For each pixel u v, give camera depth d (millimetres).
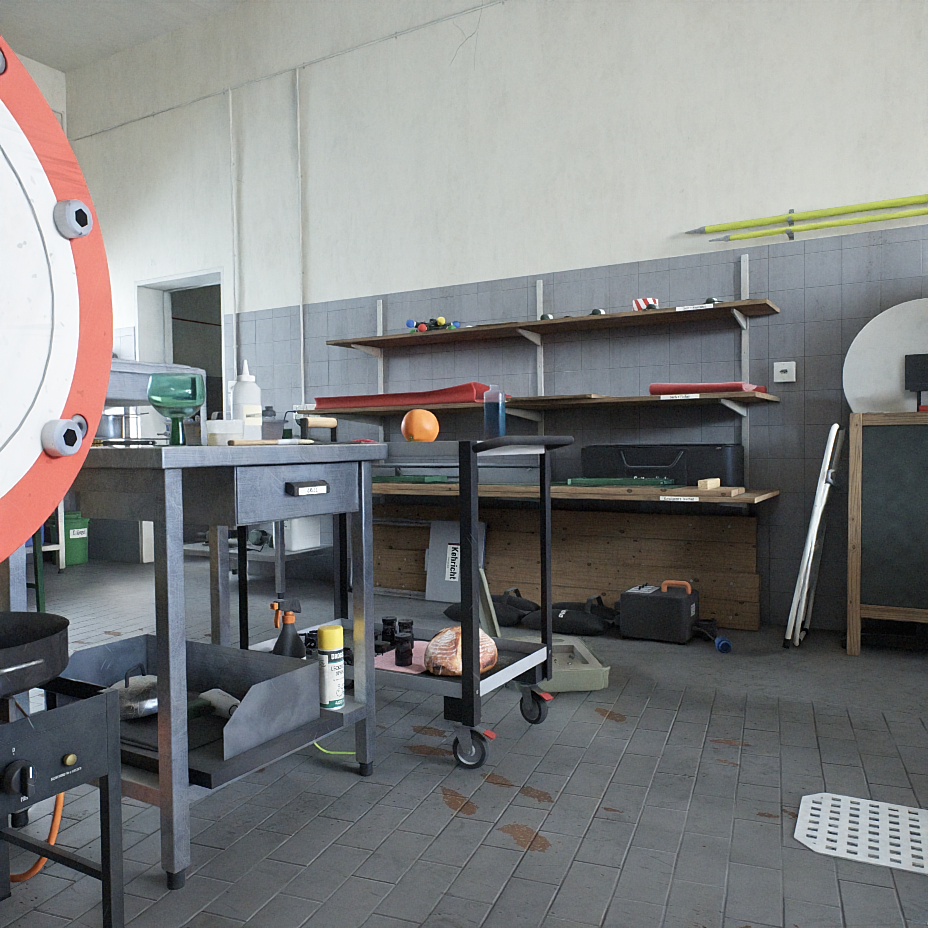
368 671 2056
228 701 1812
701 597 3687
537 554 4192
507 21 4301
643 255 3966
